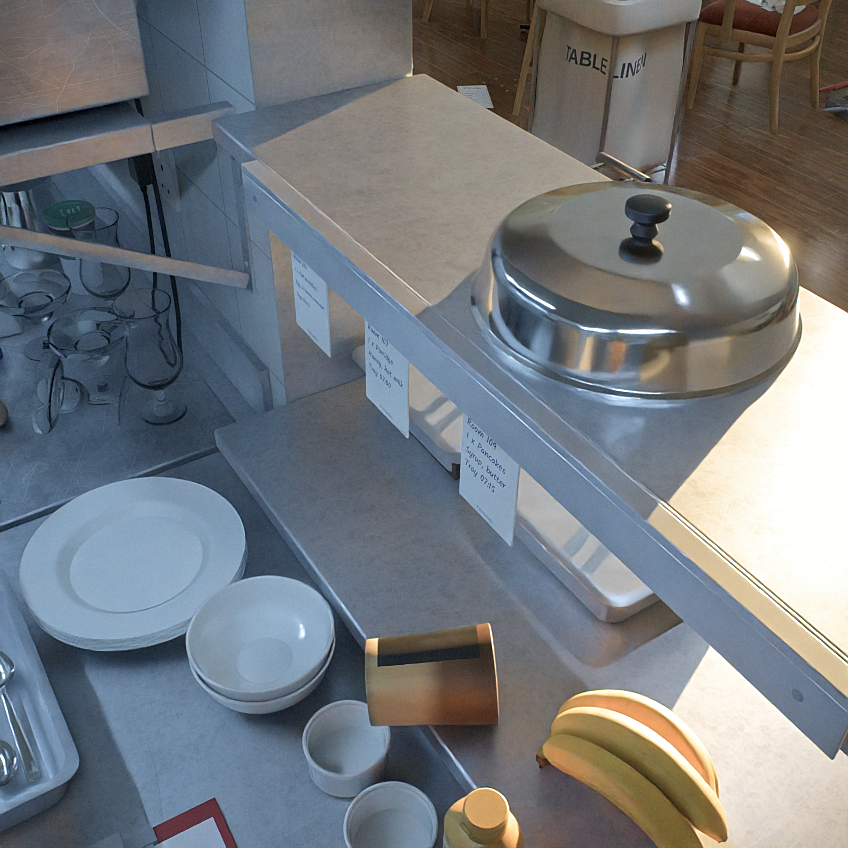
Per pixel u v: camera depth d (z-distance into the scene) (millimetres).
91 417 1468
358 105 1112
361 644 1069
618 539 622
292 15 1068
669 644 1047
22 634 1071
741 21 4426
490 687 910
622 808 836
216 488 1349
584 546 1073
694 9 3558
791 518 600
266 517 1306
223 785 1004
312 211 899
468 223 894
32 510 1313
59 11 1045
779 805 904
